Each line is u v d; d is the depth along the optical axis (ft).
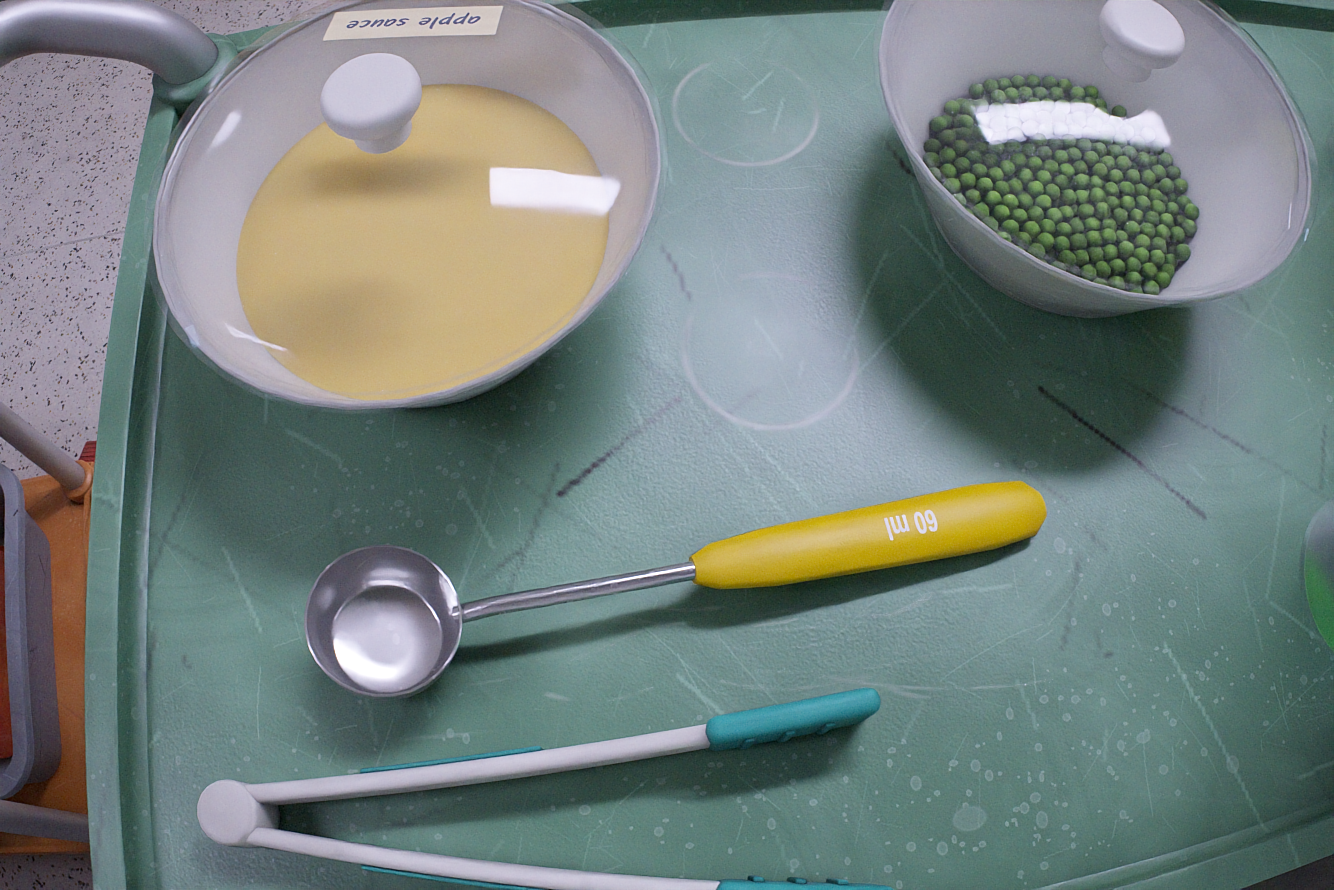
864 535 1.254
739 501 1.338
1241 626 1.270
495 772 1.122
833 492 1.344
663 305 1.449
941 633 1.272
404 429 1.373
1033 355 1.426
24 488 3.701
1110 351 1.431
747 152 1.556
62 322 4.754
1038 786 1.194
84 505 3.634
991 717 1.229
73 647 3.463
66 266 4.888
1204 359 1.429
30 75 5.471
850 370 1.413
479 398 1.392
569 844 1.168
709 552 1.231
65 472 3.514
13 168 5.169
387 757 1.204
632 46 1.642
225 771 1.189
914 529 1.264
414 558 1.225
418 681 1.230
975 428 1.381
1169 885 1.090
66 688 3.399
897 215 1.514
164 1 5.668
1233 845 1.143
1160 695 1.236
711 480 1.349
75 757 3.298
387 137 1.139
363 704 1.229
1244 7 1.711
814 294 1.459
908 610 1.283
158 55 1.454
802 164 1.548
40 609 3.377
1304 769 1.188
